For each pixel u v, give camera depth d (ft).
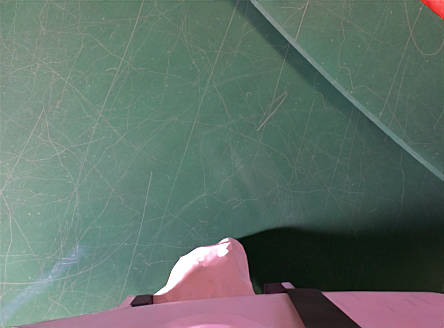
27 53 0.667
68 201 0.634
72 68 0.661
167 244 0.618
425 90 0.494
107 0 0.673
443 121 0.489
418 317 0.322
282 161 0.626
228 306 0.353
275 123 0.634
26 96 0.658
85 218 0.630
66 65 0.662
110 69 0.659
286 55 0.648
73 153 0.644
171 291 0.481
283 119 0.635
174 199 0.627
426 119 0.491
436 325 0.306
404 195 0.612
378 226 0.607
